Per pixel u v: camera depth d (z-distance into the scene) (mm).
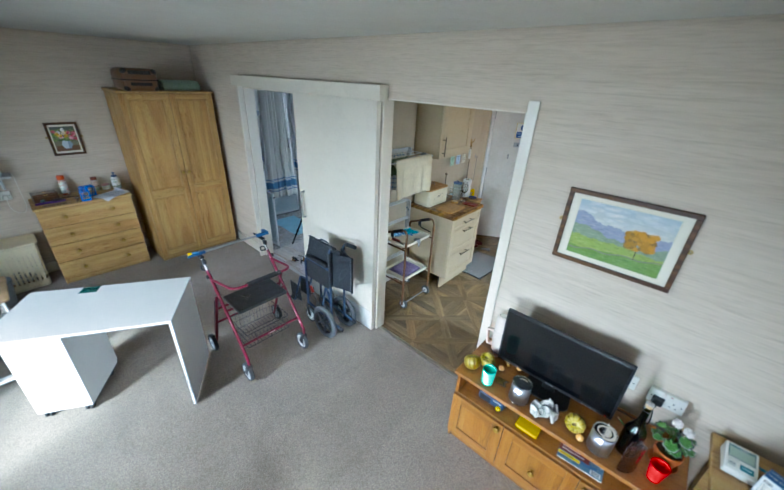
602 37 1423
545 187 1764
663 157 1407
